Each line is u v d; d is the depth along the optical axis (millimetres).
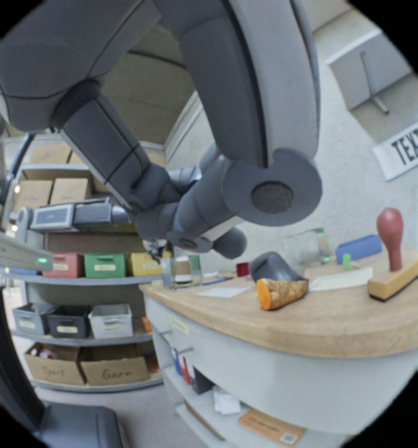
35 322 480
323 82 300
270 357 104
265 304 145
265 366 105
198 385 356
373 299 55
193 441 199
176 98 1968
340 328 54
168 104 2061
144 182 58
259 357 116
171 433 258
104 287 1183
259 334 110
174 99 1982
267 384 94
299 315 104
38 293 796
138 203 58
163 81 1622
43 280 619
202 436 210
